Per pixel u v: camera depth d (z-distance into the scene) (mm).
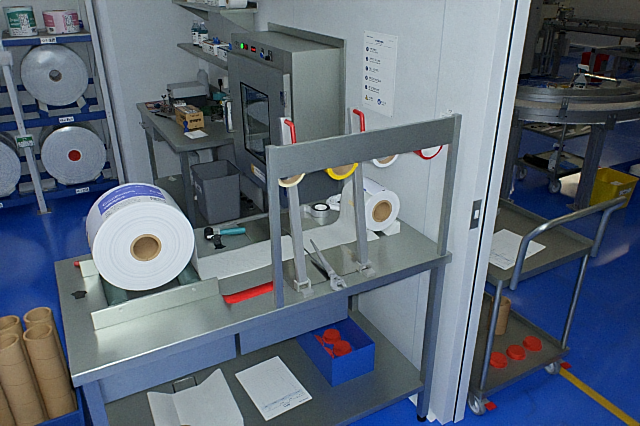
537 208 4199
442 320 2076
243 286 1707
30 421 1865
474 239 1851
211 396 2075
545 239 2264
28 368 1823
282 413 2022
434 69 1800
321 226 2082
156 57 3958
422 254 1888
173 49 3995
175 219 1581
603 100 3675
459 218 1847
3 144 3913
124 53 3839
